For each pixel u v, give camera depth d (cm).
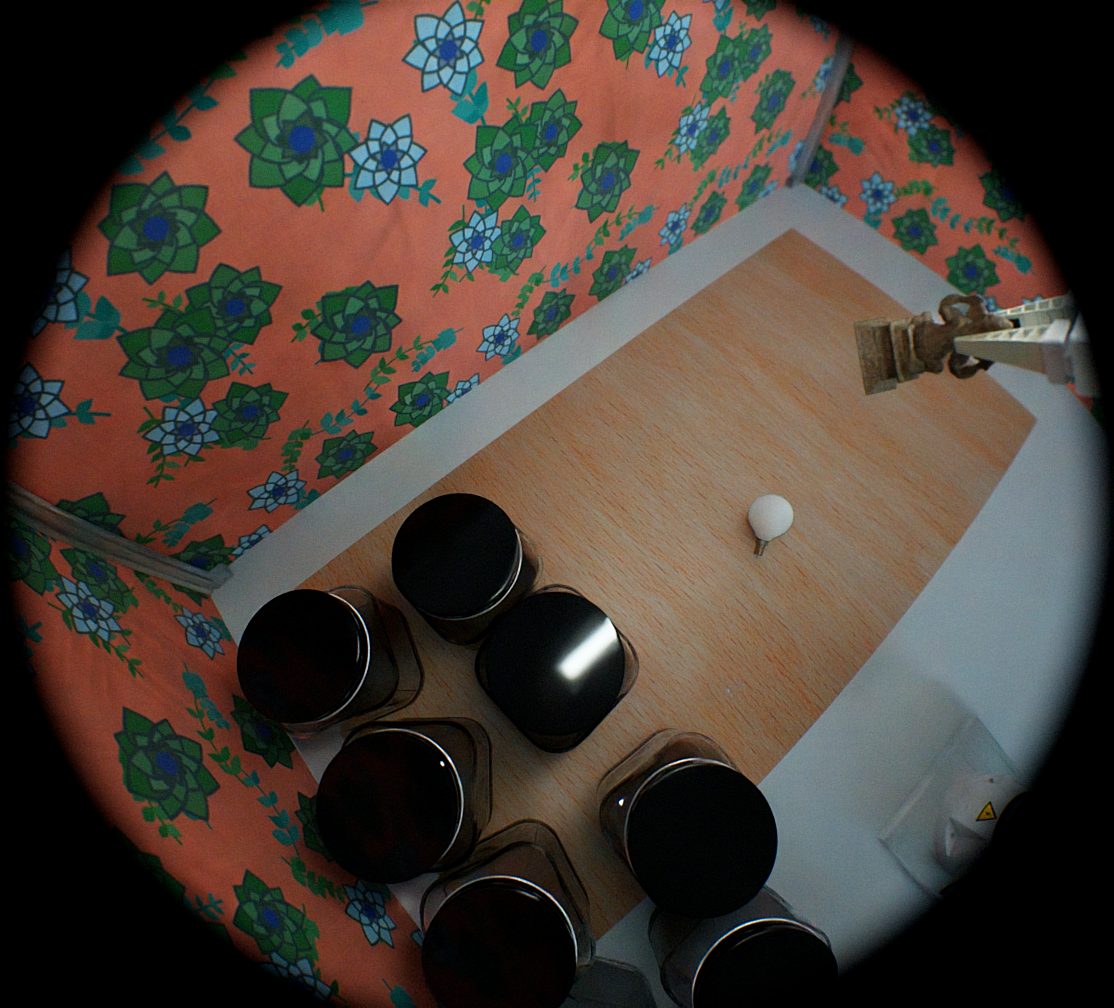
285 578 58.6
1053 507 59.7
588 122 46.8
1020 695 50.6
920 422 65.1
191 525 50.3
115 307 30.1
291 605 41.0
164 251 30.1
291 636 39.9
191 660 45.0
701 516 60.5
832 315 72.7
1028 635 53.3
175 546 50.6
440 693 53.2
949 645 53.5
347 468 62.6
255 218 33.1
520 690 38.0
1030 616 54.2
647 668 53.8
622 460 63.7
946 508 60.0
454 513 43.9
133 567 45.6
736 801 34.5
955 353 28.1
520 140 43.5
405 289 48.1
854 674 52.7
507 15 32.9
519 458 64.2
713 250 78.4
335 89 29.9
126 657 36.3
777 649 54.1
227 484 50.1
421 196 41.4
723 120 60.1
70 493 36.8
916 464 62.6
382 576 58.5
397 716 52.3
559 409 66.9
